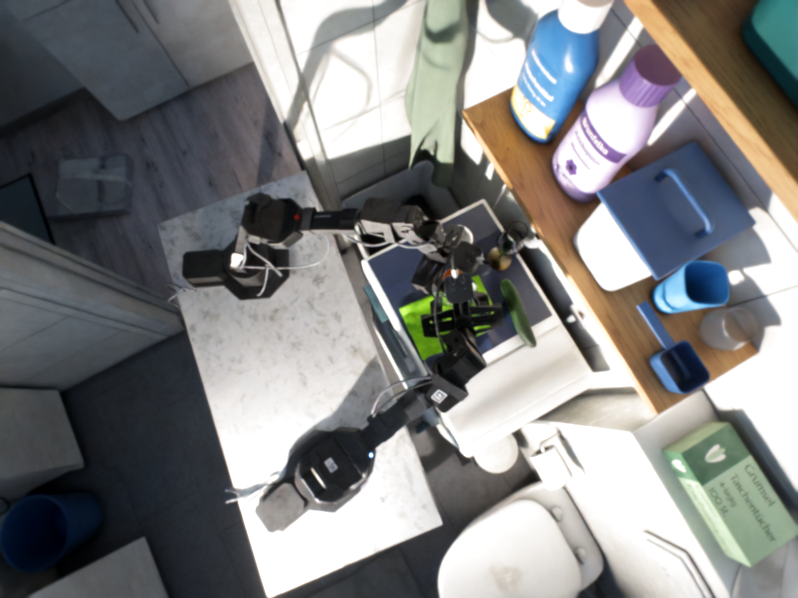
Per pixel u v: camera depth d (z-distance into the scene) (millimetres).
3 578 1601
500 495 1890
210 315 1258
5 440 1536
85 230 2162
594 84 733
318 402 1204
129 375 2008
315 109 1154
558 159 711
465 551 1426
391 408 749
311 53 982
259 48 899
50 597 1268
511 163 753
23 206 2185
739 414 791
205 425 1959
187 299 1269
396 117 1367
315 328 1248
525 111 721
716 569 786
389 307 1201
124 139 2271
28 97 2176
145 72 2060
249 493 1155
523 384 1146
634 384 686
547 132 722
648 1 357
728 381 778
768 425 737
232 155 2246
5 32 1872
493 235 1242
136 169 2233
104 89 2032
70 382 1941
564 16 546
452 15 846
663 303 665
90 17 1728
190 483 1906
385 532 1133
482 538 1434
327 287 1274
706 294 641
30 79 2103
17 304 1257
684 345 655
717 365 677
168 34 1952
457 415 1138
